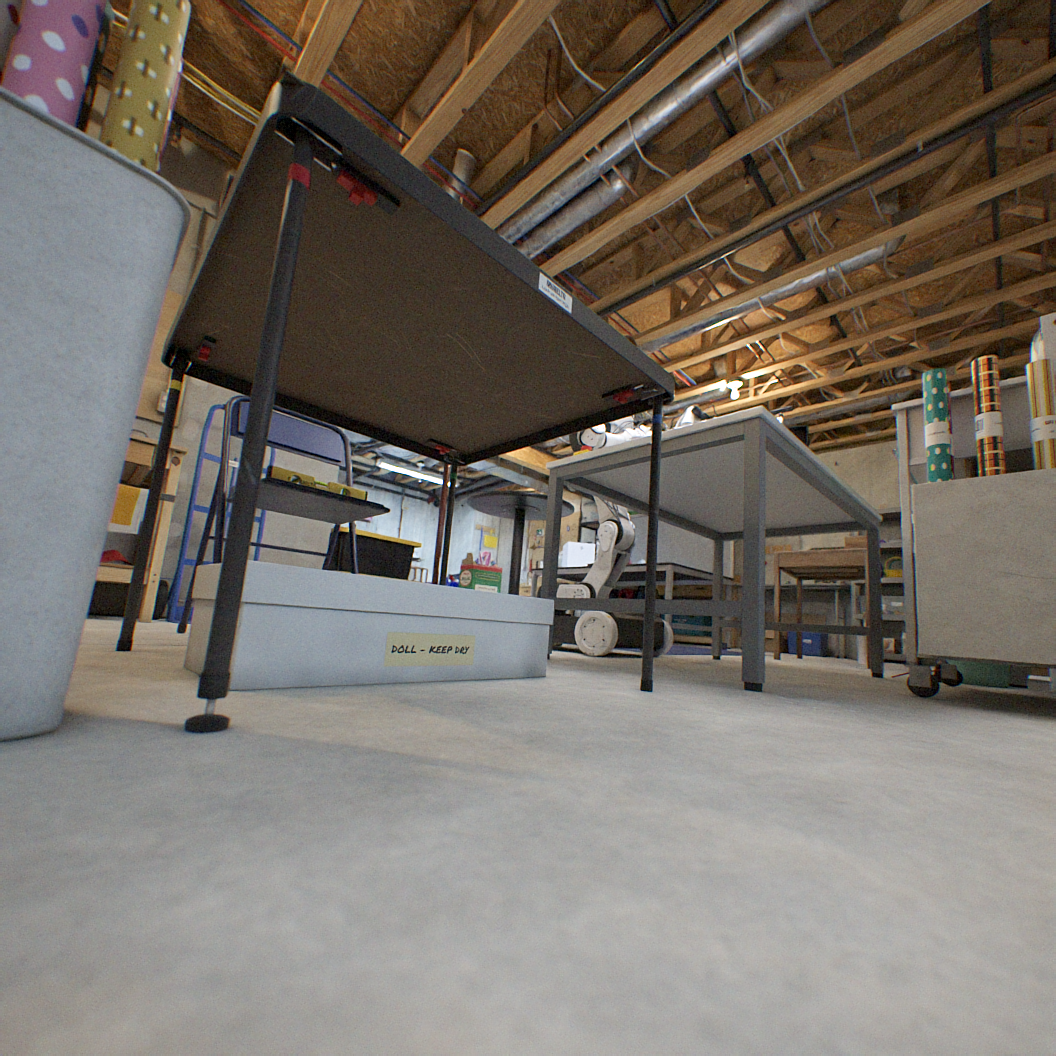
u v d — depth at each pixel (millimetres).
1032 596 1054
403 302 874
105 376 421
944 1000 172
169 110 549
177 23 497
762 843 292
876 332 3332
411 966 169
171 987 152
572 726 591
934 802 398
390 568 3751
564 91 2265
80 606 414
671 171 2429
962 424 1350
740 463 1586
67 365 403
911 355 3574
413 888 217
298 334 1003
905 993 174
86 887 199
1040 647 1034
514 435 1460
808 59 1934
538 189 2422
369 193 630
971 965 192
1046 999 176
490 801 327
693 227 2906
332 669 756
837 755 542
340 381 1196
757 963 184
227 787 317
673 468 1682
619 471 1758
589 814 317
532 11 1718
